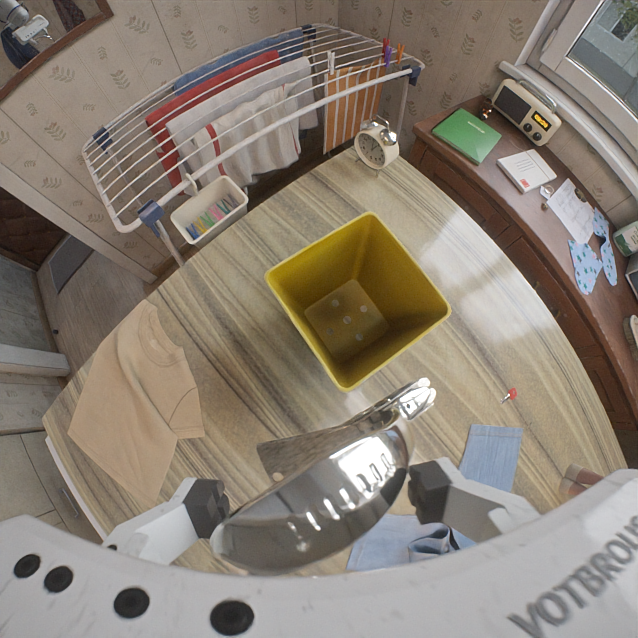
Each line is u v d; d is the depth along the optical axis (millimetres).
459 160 518
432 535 395
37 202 566
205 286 522
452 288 501
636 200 362
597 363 485
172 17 399
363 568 395
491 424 444
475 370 467
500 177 502
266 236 537
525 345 470
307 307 500
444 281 504
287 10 563
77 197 699
